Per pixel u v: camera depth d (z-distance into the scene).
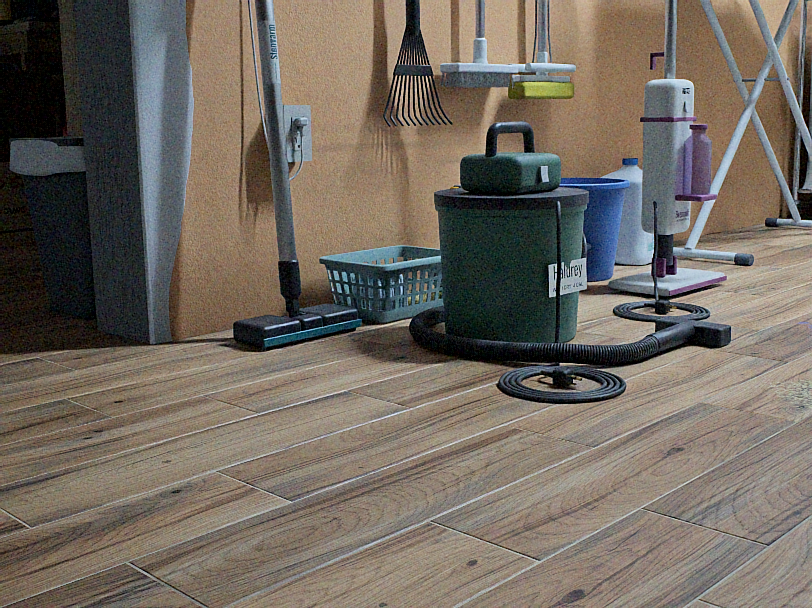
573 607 0.896
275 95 1.947
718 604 0.895
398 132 2.381
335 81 2.223
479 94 2.573
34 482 1.229
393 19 2.326
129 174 1.933
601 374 1.665
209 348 1.928
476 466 1.260
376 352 1.873
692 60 3.319
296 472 1.250
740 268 2.771
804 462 1.249
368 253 2.300
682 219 2.426
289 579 0.963
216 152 2.021
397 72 2.285
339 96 2.236
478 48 2.471
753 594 0.912
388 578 0.960
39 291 2.606
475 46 2.474
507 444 1.341
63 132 4.688
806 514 1.089
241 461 1.293
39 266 3.051
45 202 2.224
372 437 1.381
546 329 1.876
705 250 2.904
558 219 1.779
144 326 1.976
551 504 1.134
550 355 1.727
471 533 1.059
